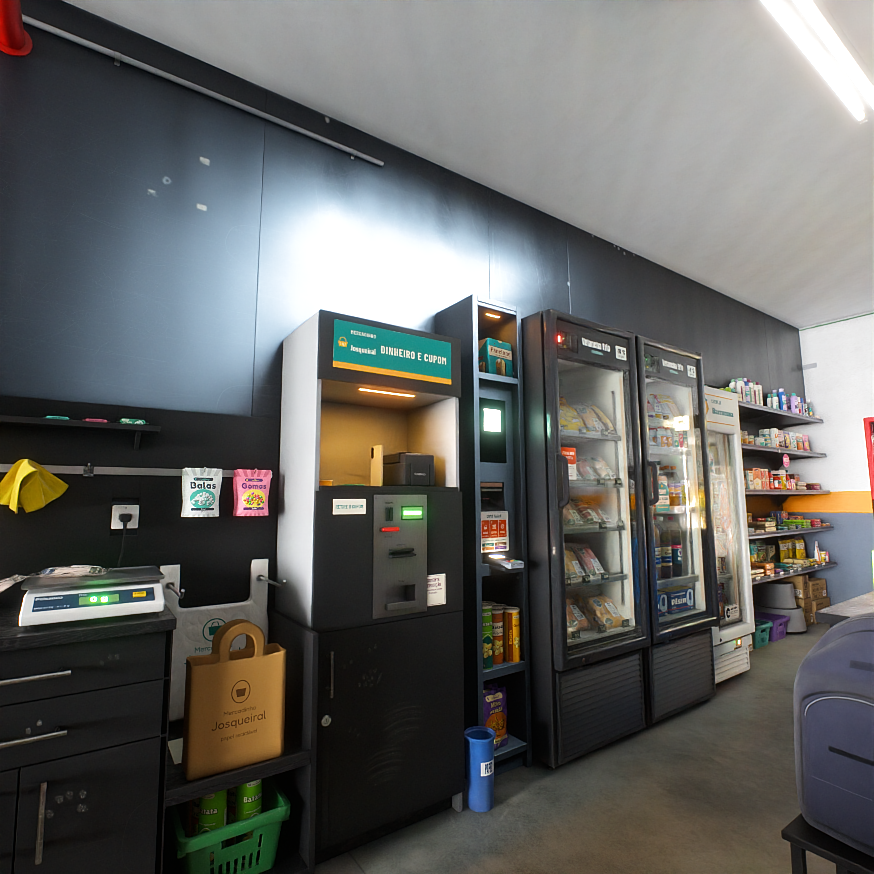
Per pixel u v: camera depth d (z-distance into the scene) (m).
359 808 1.625
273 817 1.426
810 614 4.550
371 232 2.356
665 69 2.040
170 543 1.736
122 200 1.776
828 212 3.072
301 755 1.467
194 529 1.783
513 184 2.803
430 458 2.007
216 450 1.853
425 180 2.574
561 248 3.137
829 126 2.351
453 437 2.038
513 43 1.923
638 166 2.650
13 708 1.119
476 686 2.073
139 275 1.783
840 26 1.840
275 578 1.944
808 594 4.581
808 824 1.072
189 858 1.318
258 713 1.465
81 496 1.606
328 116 2.289
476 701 2.066
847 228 3.256
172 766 1.427
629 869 1.560
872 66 2.013
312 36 1.887
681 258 3.677
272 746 1.477
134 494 1.690
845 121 2.317
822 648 1.164
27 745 1.125
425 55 1.975
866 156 2.558
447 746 1.836
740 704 2.810
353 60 1.995
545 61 2.004
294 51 1.951
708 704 2.817
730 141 2.458
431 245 2.552
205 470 1.736
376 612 1.728
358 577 1.708
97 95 1.763
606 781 2.058
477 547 2.140
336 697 1.621
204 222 1.930
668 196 2.915
